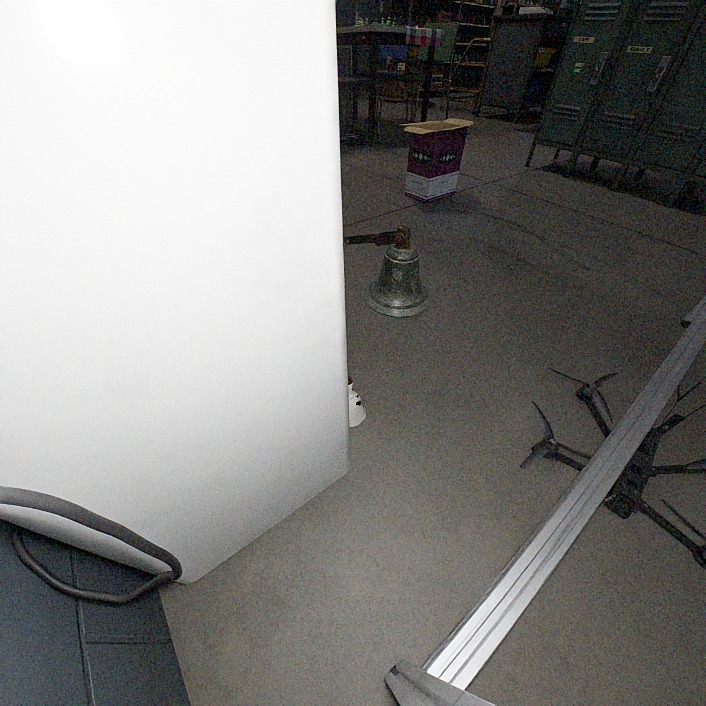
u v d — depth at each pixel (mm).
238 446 328
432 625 444
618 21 1476
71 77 117
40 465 203
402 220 1466
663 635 427
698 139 1445
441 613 454
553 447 602
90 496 245
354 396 658
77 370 184
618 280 1109
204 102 148
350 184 1842
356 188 1790
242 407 296
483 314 962
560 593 468
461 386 761
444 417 698
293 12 148
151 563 356
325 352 326
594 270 1157
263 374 288
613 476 385
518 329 912
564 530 349
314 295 269
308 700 388
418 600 465
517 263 1187
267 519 483
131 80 128
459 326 921
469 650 277
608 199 1718
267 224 206
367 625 444
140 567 351
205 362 240
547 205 1629
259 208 196
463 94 5701
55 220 140
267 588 475
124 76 126
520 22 2961
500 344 867
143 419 234
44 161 126
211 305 215
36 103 115
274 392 313
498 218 1494
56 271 151
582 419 693
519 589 310
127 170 146
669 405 719
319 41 162
